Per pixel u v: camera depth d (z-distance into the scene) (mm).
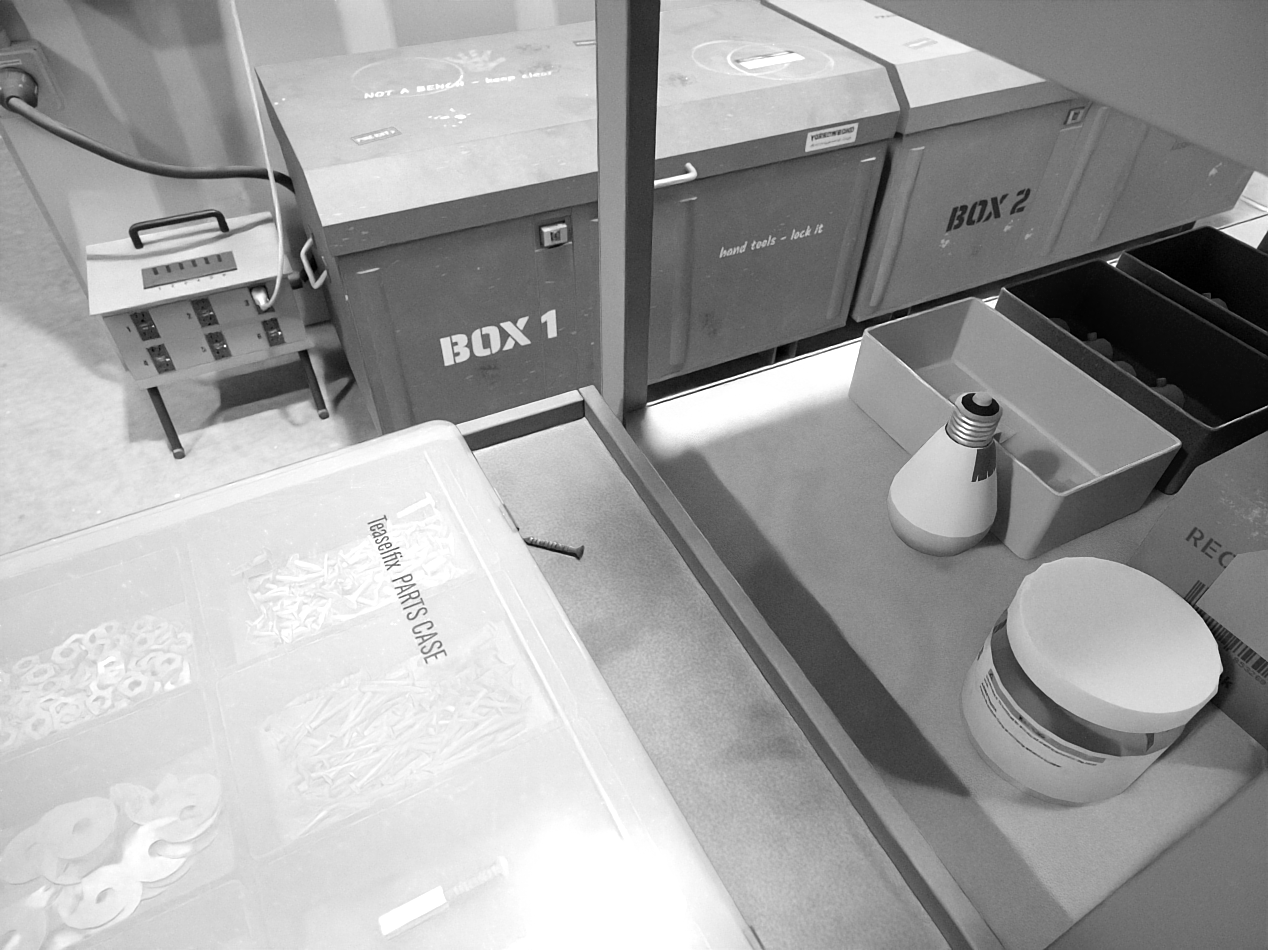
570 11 2045
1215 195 2573
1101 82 201
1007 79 1879
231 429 1978
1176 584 451
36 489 1828
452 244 1514
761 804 362
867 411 624
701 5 2184
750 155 1677
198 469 1880
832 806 362
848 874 342
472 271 1569
